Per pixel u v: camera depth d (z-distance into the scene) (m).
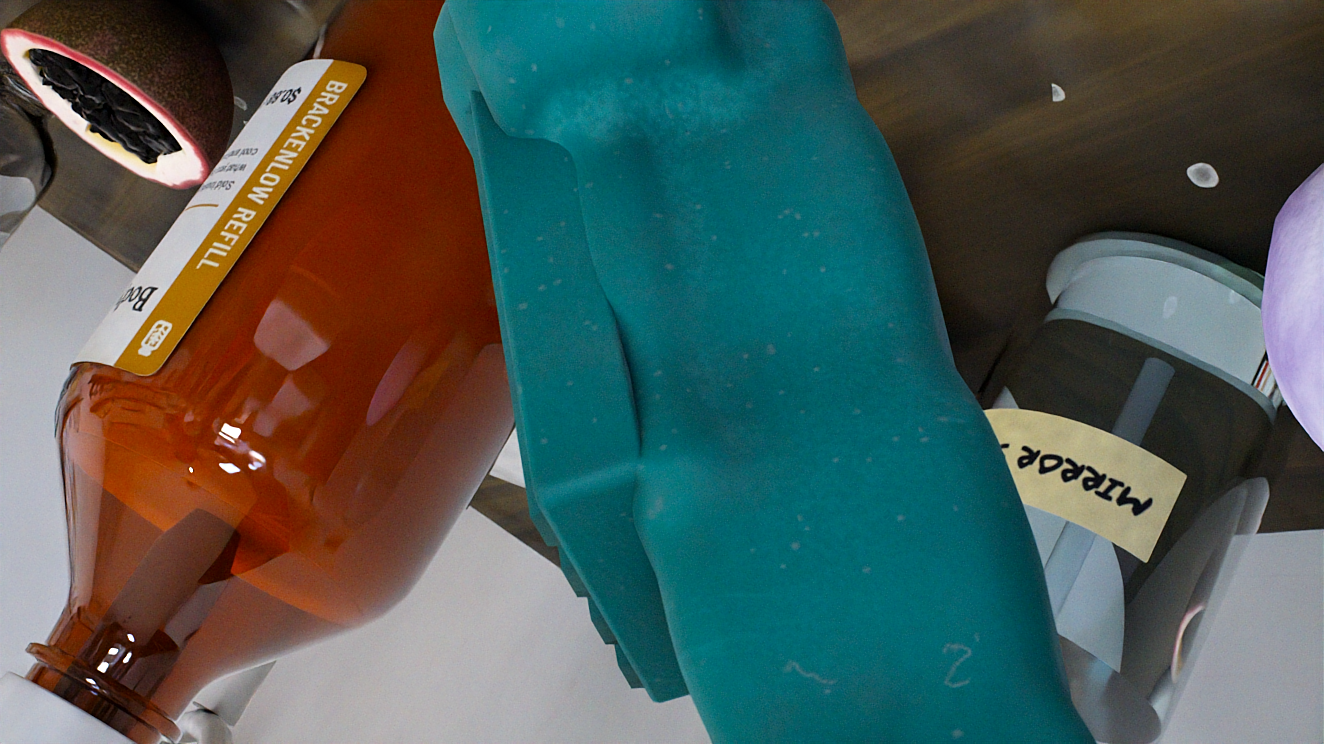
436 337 0.357
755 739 0.082
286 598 0.351
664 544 0.089
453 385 0.361
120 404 0.345
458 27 0.105
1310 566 0.402
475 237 0.363
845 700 0.081
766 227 0.098
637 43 0.102
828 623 0.083
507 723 0.732
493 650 0.799
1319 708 0.373
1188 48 0.287
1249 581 0.415
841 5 0.323
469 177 0.364
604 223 0.099
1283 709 0.381
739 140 0.102
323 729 0.934
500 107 0.104
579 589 0.097
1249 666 0.398
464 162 0.364
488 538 0.907
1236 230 0.322
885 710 0.081
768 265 0.096
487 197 0.103
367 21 0.380
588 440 0.091
